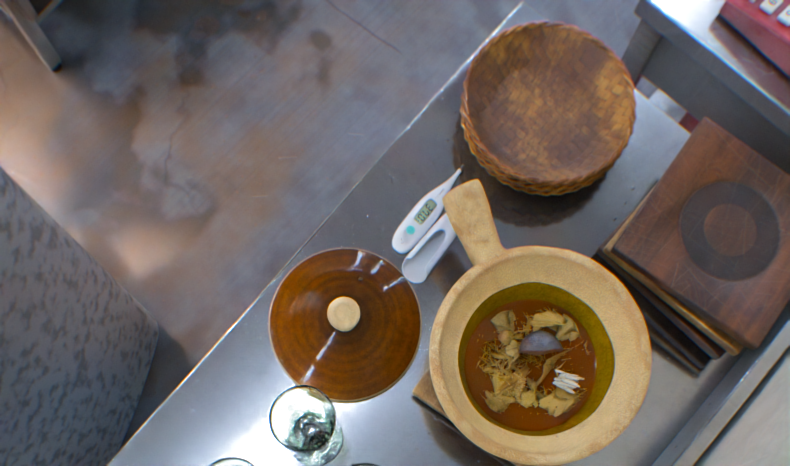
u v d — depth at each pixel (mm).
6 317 1083
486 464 829
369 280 830
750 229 779
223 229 1770
